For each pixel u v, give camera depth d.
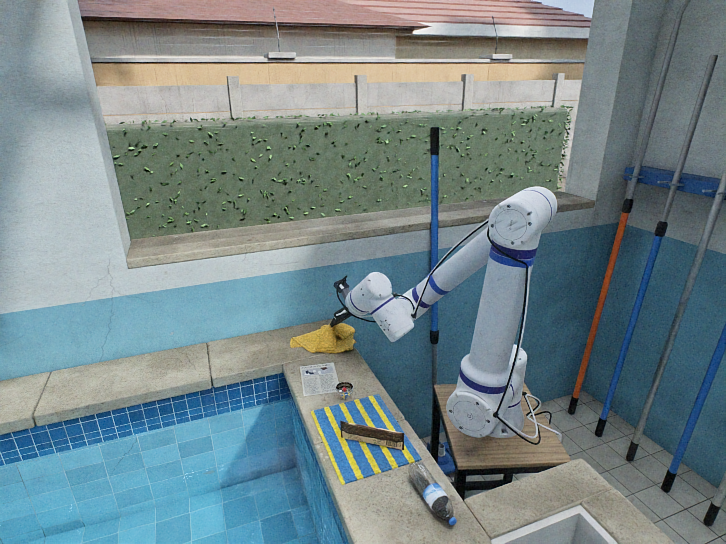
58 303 1.624
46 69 1.378
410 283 2.134
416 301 1.597
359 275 2.021
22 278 1.555
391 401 1.501
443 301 2.242
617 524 1.072
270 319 1.943
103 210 1.569
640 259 2.395
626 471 2.299
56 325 1.648
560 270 2.452
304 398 1.522
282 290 1.915
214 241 1.821
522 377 1.546
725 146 1.941
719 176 1.980
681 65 2.058
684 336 2.235
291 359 1.739
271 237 1.859
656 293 2.340
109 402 1.536
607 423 2.623
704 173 2.036
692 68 2.016
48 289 1.596
